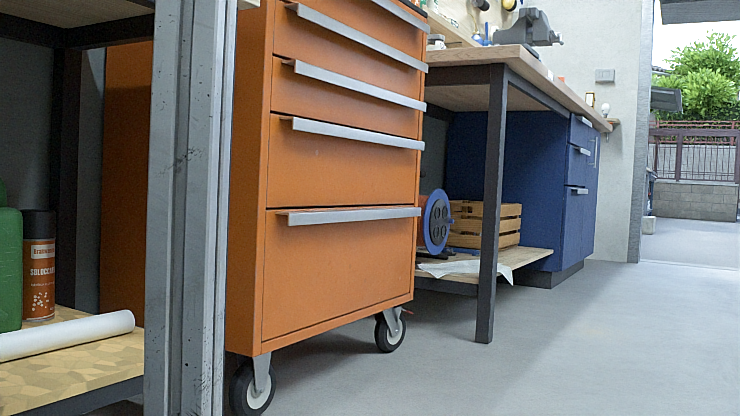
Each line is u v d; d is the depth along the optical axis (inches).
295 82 43.11
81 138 48.20
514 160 110.20
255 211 40.42
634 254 153.31
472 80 69.61
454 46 111.70
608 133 155.99
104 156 48.92
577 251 119.54
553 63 163.20
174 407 14.12
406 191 60.84
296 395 49.81
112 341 36.06
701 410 49.61
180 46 13.62
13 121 43.03
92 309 50.16
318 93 45.79
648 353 67.30
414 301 91.81
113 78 48.17
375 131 54.43
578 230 118.86
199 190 13.56
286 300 43.92
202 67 13.42
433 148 113.03
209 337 14.02
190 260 13.65
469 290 70.27
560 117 105.70
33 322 39.15
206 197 13.56
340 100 48.64
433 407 48.58
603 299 100.23
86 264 49.39
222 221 14.67
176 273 13.96
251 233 40.64
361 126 51.92
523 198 109.46
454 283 71.24
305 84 44.21
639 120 152.08
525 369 59.80
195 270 13.65
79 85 45.26
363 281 54.10
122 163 47.70
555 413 48.20
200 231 13.60
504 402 50.34
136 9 38.22
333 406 47.80
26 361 31.26
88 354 33.22
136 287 47.06
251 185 40.57
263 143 40.29
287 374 55.03
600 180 157.43
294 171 43.75
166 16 13.41
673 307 95.40
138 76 46.53
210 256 13.83
